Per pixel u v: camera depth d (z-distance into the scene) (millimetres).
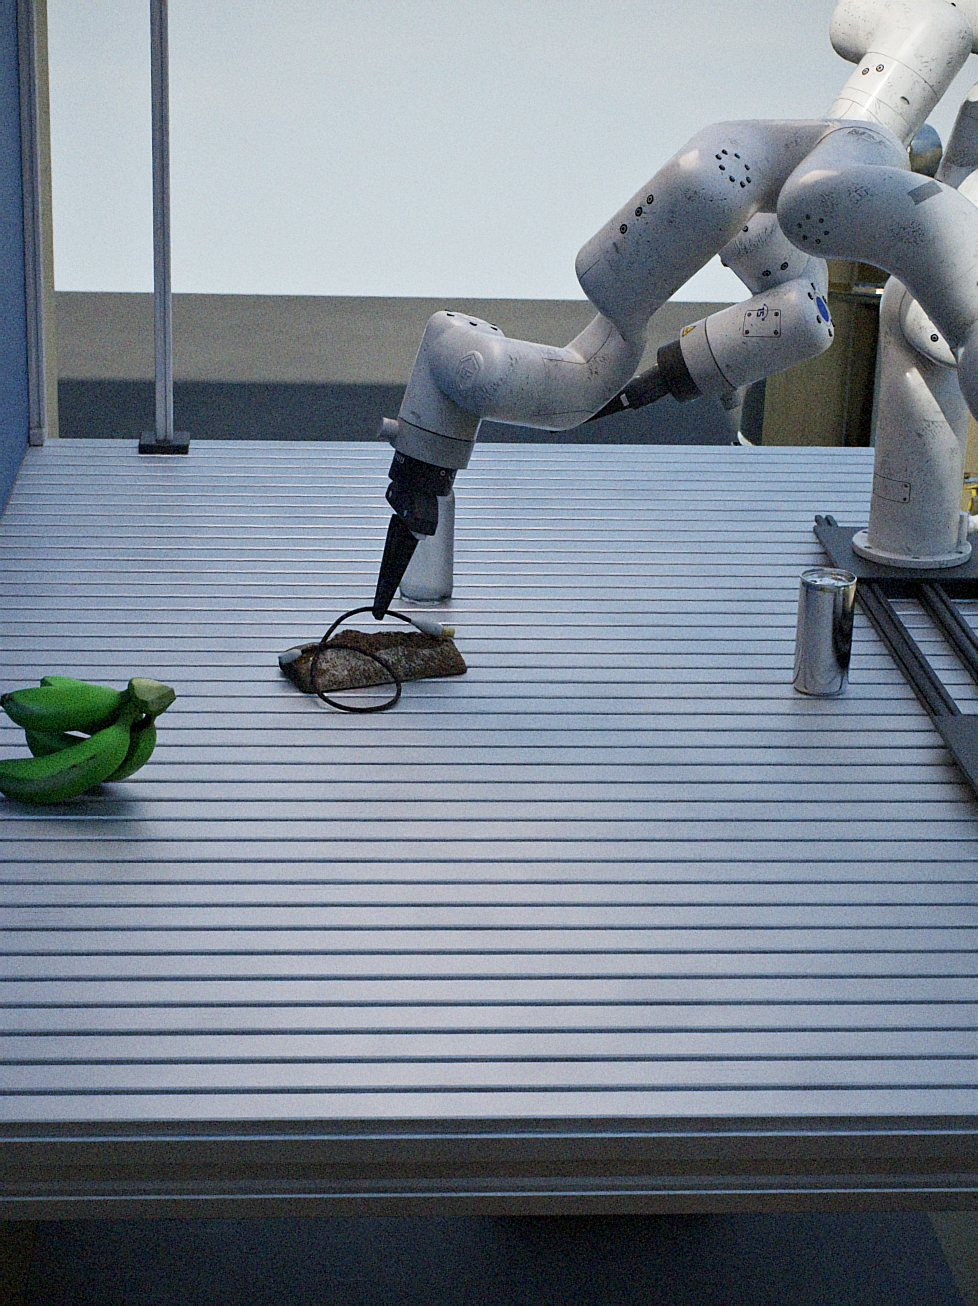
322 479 3093
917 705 2439
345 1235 2766
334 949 1927
